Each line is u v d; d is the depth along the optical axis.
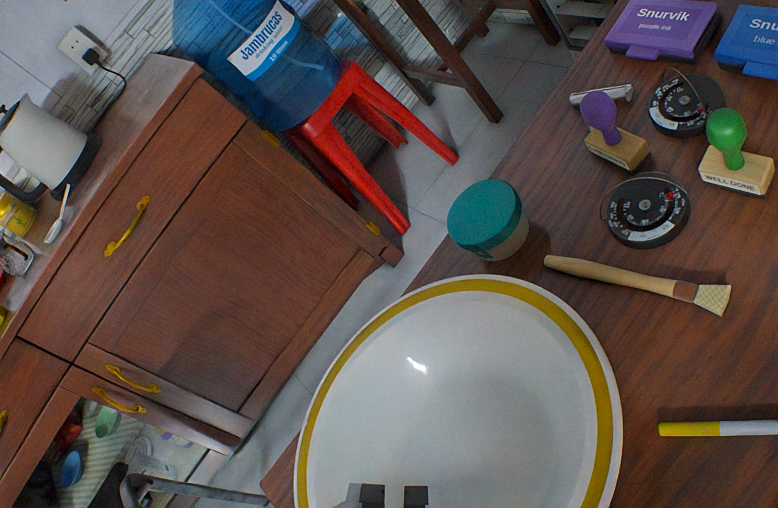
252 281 1.411
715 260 0.359
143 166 1.156
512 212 0.439
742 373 0.315
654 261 0.388
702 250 0.369
